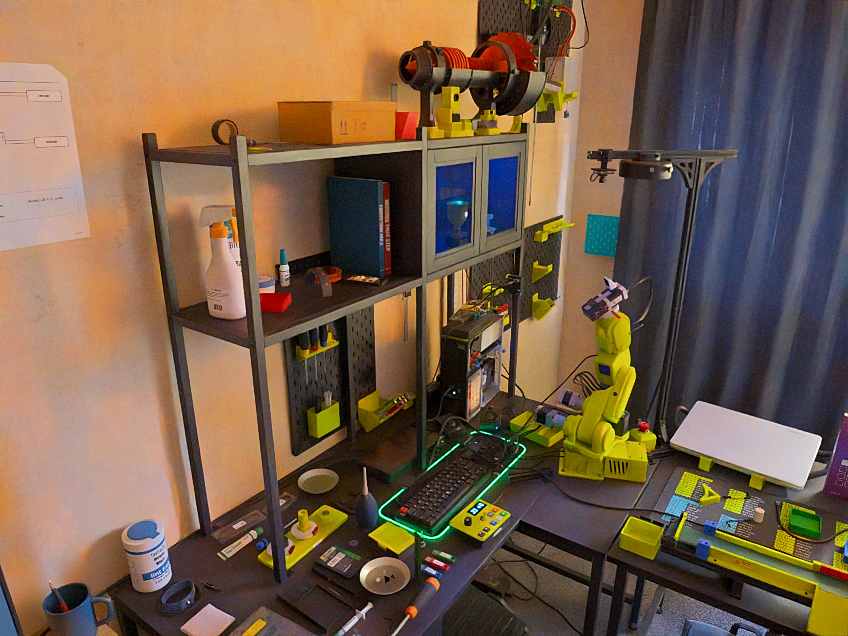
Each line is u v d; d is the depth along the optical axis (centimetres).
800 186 229.9
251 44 129.6
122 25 106.2
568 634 203.4
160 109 115.5
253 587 125.7
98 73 104.5
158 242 117.6
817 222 233.4
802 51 219.6
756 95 232.9
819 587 115.1
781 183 236.3
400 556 132.4
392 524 140.8
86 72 102.8
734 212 250.3
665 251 268.2
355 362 179.5
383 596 123.6
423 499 149.1
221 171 129.8
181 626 115.7
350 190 145.8
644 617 194.6
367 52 159.9
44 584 113.8
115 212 112.1
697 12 233.0
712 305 265.4
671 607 214.1
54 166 101.5
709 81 240.9
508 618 201.5
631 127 263.5
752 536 139.7
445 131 151.5
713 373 274.6
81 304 110.1
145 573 121.8
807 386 250.9
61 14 97.6
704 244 257.4
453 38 190.9
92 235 109.4
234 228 113.1
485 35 202.9
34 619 113.3
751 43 227.4
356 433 186.2
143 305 120.6
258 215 140.5
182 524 139.1
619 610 139.6
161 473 131.7
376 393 190.8
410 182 143.3
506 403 205.2
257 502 153.3
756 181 239.2
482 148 161.1
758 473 157.7
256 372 110.3
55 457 111.3
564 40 256.0
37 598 113.1
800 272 240.2
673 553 129.2
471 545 138.3
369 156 148.3
